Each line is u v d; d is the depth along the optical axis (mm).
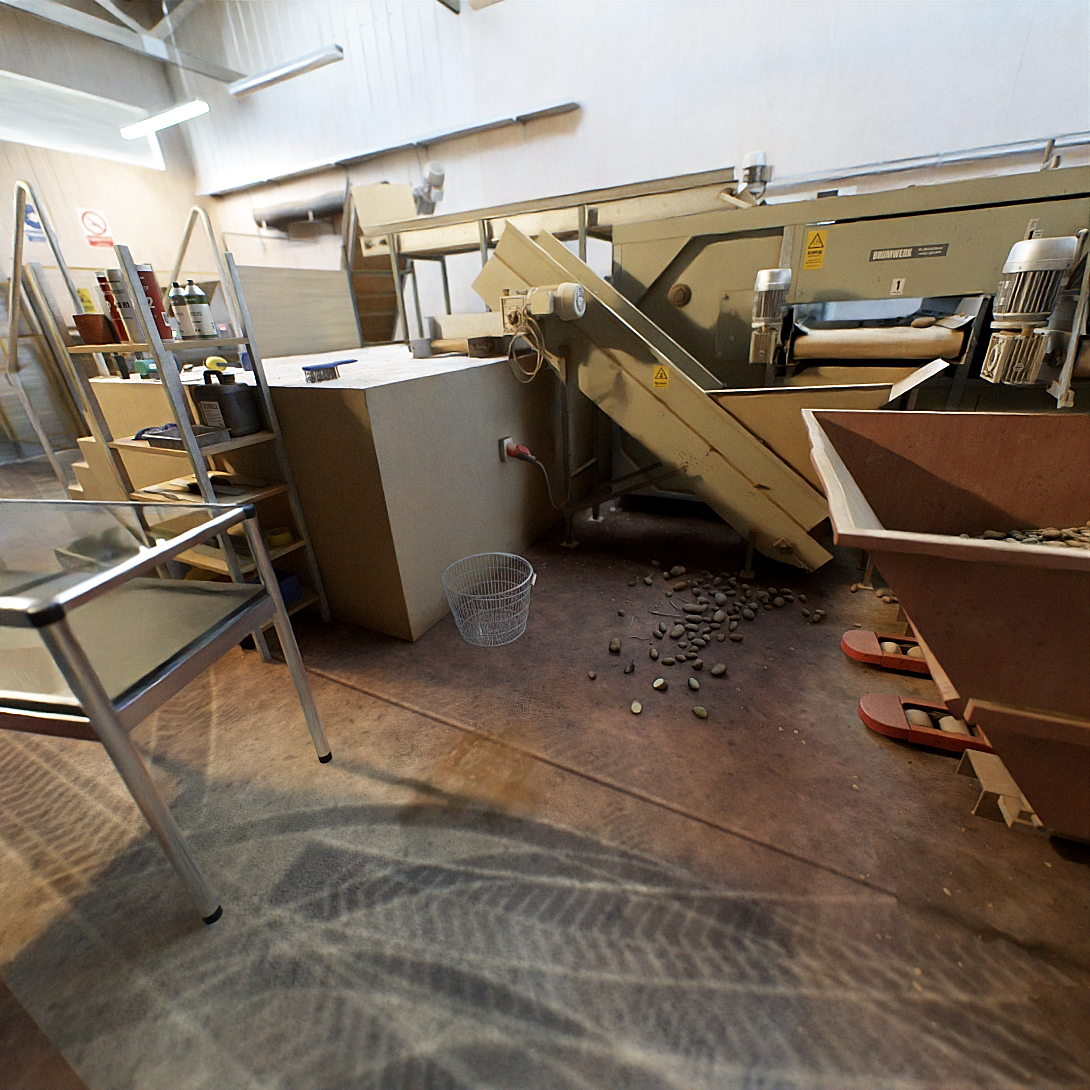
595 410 3082
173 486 2173
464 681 1973
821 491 2333
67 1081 969
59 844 1423
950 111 3690
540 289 2385
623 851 1326
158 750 1725
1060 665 1011
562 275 2480
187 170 7135
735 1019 1005
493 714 1803
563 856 1322
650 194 3075
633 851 1325
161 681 1061
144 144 6753
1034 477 1928
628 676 1953
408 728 1761
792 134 4134
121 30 5076
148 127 5845
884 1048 956
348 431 1894
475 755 1639
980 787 1445
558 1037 993
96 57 6118
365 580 2210
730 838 1344
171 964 1140
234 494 2004
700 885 1239
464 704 1856
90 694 920
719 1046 970
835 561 2717
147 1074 973
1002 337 1625
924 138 3804
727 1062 949
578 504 3703
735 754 1592
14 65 5539
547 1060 963
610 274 5196
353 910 1226
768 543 2529
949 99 3669
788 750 1596
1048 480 1916
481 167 5363
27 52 5615
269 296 3583
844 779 1491
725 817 1399
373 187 3853
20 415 5928
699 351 2936
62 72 5878
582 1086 929
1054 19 3322
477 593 2591
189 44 6398
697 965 1090
